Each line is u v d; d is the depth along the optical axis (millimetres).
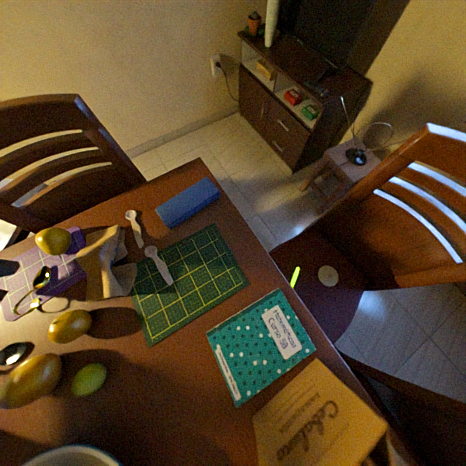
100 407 374
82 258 456
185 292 457
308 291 709
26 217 516
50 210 562
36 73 894
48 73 915
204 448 354
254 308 441
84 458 332
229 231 523
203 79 1358
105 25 893
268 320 432
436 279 511
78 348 411
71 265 477
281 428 307
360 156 993
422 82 857
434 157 411
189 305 446
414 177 462
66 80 970
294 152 1320
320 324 669
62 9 791
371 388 608
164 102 1337
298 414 309
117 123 1277
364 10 732
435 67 799
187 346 416
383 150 1157
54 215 576
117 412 372
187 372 398
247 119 1641
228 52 1303
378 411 379
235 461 348
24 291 452
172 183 580
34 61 861
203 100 1493
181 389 387
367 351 1054
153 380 392
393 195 1252
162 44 1069
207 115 1630
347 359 663
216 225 529
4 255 486
